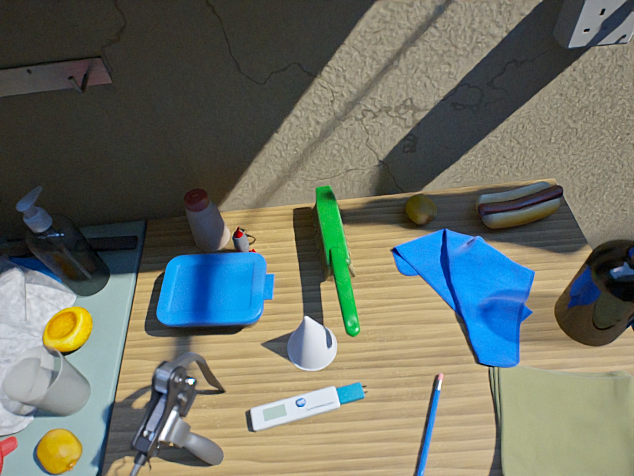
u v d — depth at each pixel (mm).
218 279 691
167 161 742
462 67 641
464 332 662
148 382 652
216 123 689
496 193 757
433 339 659
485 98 687
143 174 761
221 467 578
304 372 644
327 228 715
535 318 666
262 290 671
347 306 617
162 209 834
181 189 797
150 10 547
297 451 583
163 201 818
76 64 591
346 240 765
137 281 756
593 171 836
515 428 573
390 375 633
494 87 672
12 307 663
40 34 559
